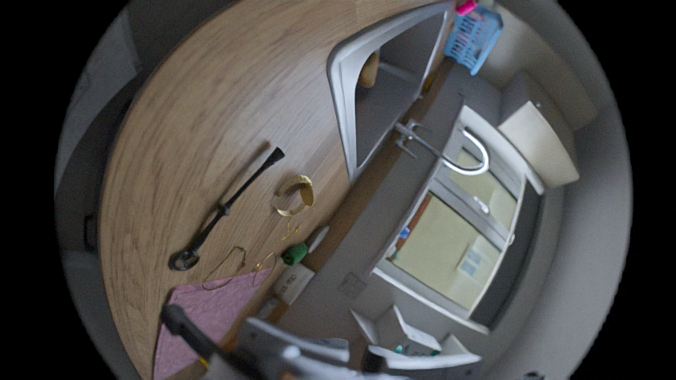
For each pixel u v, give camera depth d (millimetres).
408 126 559
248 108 84
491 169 755
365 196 613
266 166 122
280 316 552
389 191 628
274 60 74
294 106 120
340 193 487
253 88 77
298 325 558
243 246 175
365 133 524
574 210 335
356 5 74
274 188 171
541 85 333
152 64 188
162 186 55
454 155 786
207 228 100
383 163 629
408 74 541
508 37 290
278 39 63
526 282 455
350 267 590
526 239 544
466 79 707
